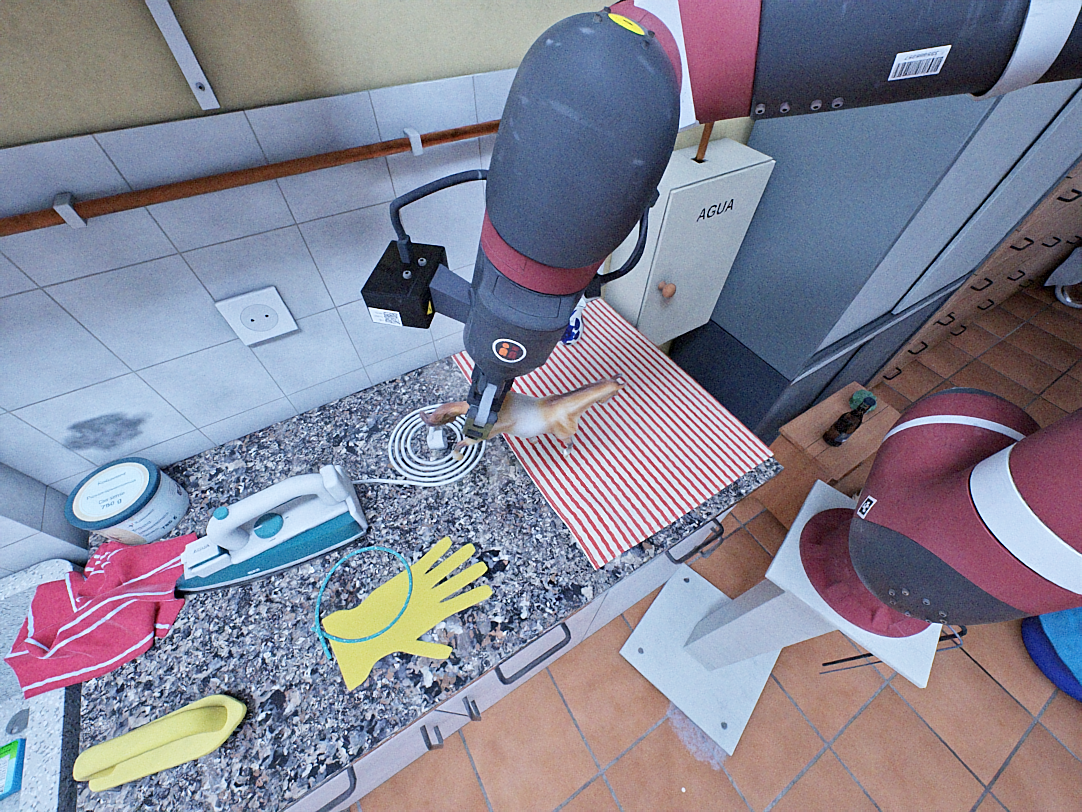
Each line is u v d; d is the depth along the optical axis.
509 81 0.618
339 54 0.507
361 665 0.573
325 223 0.619
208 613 0.611
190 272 0.572
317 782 0.500
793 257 0.974
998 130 0.755
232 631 0.598
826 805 1.139
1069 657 1.227
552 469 0.769
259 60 0.474
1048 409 2.023
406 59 0.544
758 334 1.144
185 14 0.424
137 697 0.548
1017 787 1.167
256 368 0.719
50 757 0.509
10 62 0.389
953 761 1.200
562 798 1.140
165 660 0.574
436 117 0.600
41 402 0.584
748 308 1.138
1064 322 2.434
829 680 1.319
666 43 0.239
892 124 0.726
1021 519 0.270
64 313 0.530
